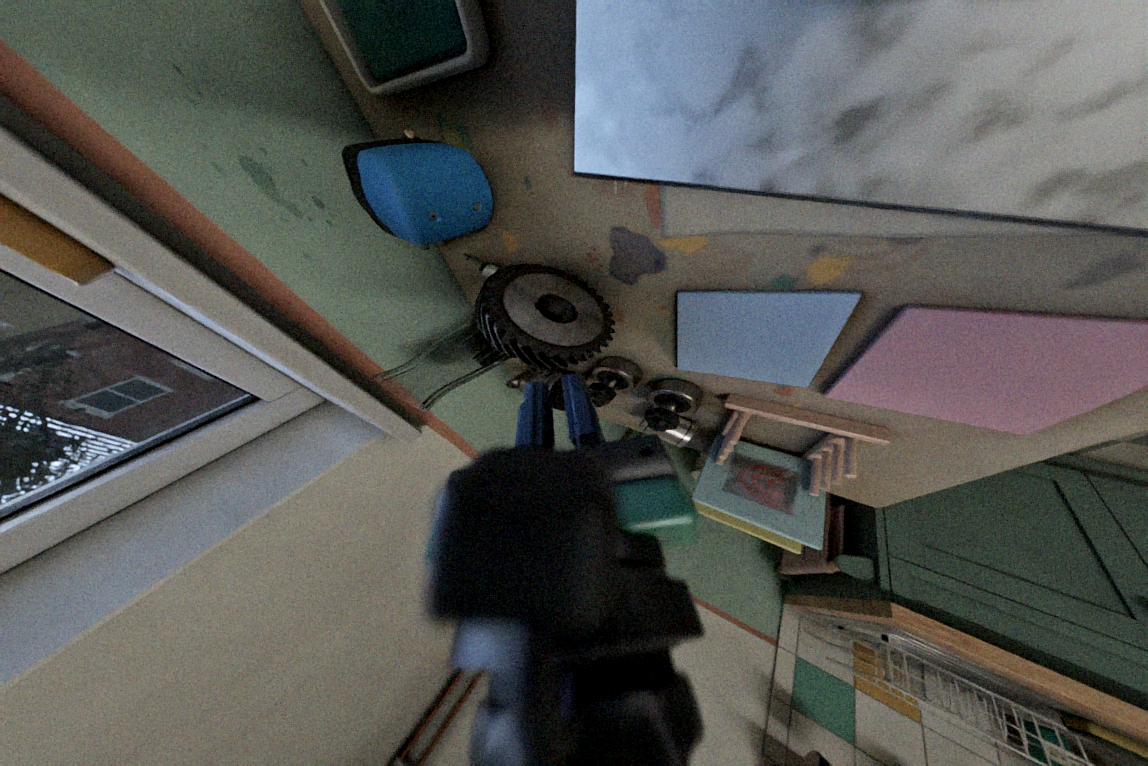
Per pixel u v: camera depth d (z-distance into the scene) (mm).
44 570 302
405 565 566
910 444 272
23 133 159
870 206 158
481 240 318
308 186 257
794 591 1033
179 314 329
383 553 505
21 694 236
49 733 258
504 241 303
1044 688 538
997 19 101
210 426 398
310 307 291
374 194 206
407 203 206
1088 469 910
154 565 293
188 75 192
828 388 260
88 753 285
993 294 164
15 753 246
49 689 248
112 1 165
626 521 74
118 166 184
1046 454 221
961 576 692
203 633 326
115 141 181
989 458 246
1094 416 188
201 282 211
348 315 321
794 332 227
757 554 1196
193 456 384
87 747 283
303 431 435
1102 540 719
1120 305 145
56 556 313
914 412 234
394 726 793
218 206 222
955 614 646
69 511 320
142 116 184
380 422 372
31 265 254
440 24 171
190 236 217
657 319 292
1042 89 107
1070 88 104
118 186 187
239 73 207
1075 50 99
